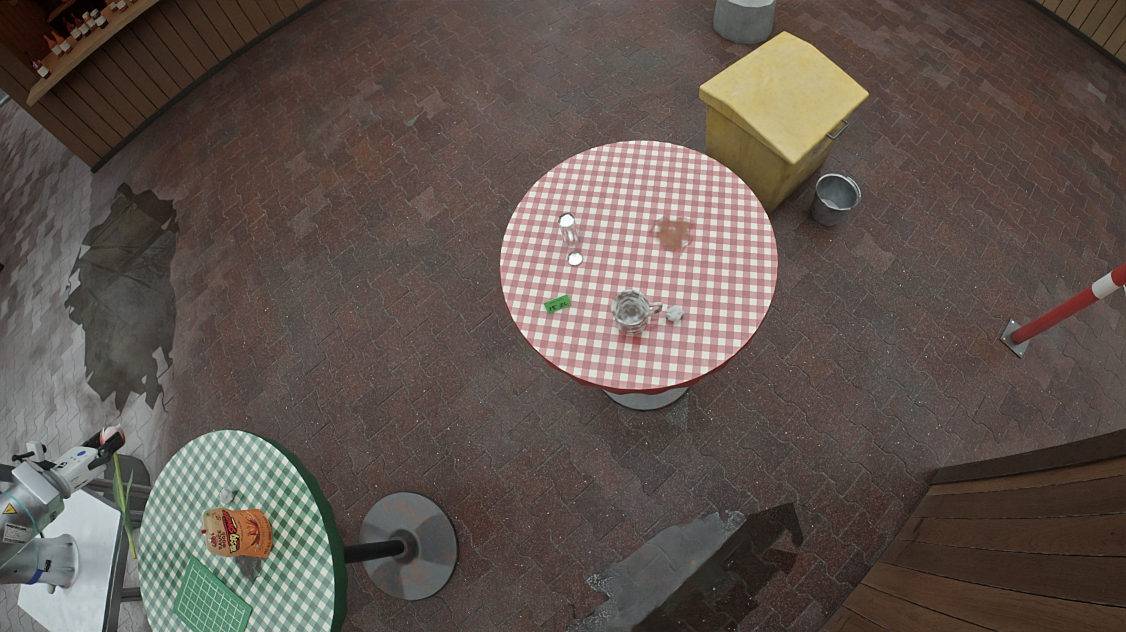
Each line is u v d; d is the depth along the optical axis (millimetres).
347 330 2139
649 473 1840
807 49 2249
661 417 1961
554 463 1858
